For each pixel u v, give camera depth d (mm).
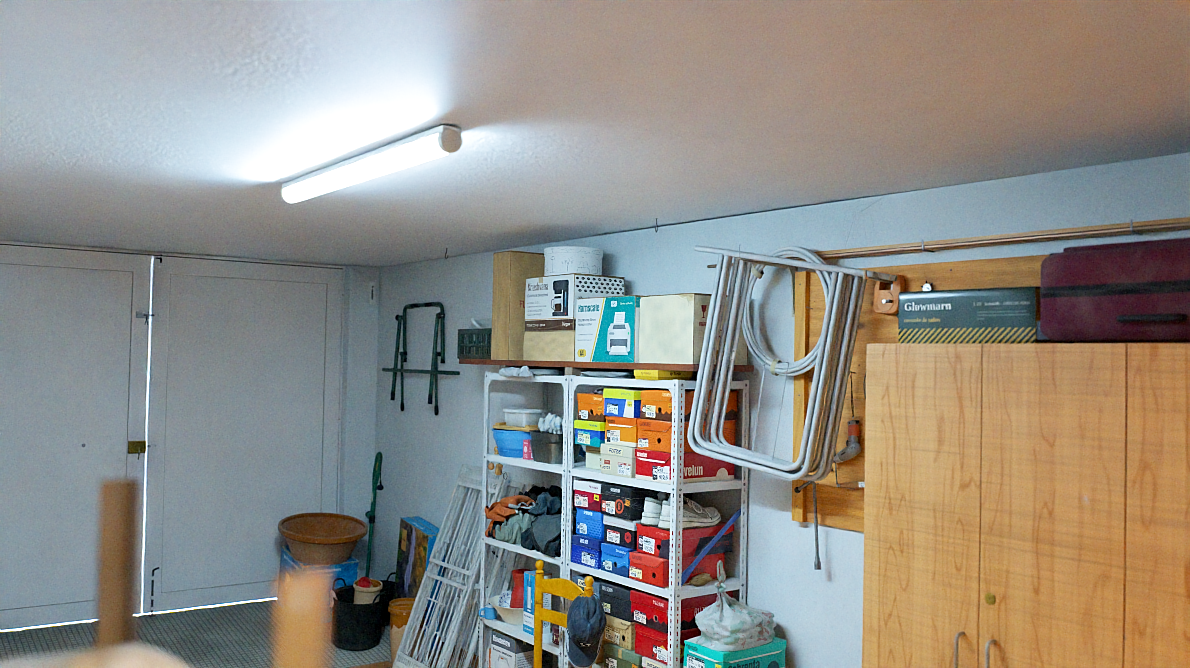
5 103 2611
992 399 2754
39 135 2997
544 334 4863
